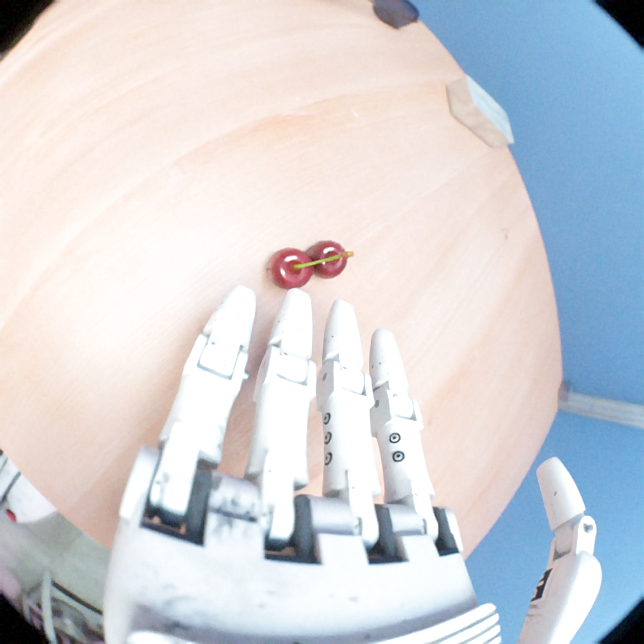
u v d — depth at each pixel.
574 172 0.272
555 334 0.472
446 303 0.266
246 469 0.057
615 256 0.285
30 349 0.106
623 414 0.360
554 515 0.055
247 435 0.182
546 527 0.349
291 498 0.051
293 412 0.069
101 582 0.578
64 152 0.101
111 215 0.129
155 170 0.138
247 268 0.174
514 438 0.404
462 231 0.275
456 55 0.270
